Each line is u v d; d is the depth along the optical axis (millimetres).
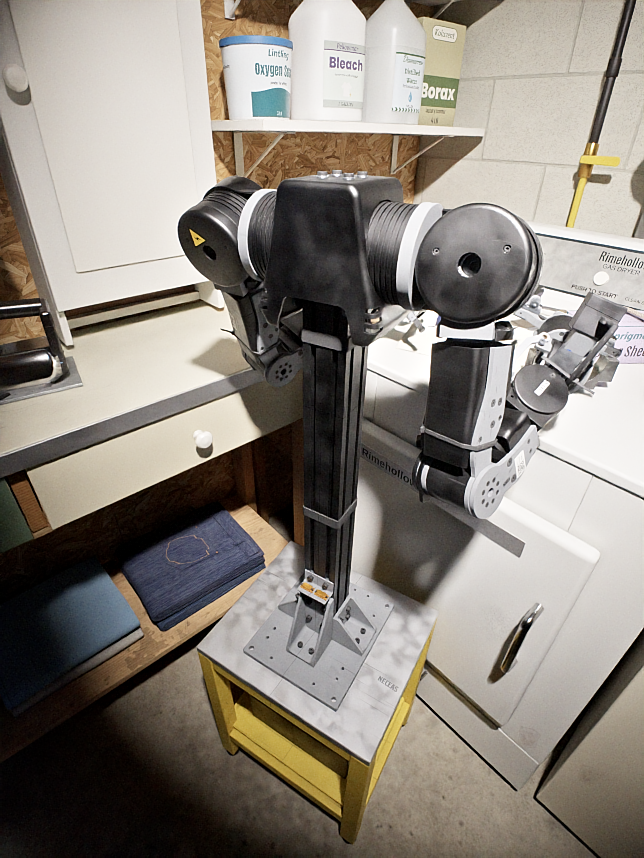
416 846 949
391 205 430
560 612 693
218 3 910
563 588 673
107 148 773
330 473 639
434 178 1469
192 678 1251
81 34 680
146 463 796
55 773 1050
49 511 711
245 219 485
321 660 809
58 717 958
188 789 1032
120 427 724
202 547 1253
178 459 840
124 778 1047
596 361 768
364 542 1042
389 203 435
